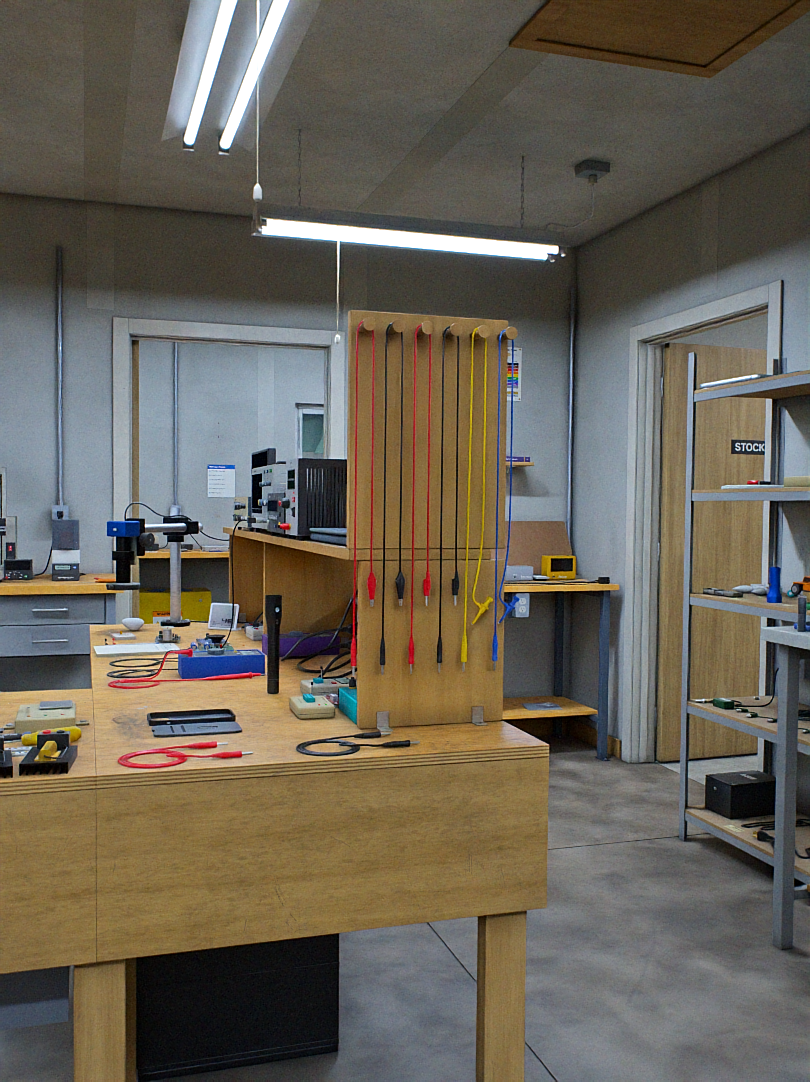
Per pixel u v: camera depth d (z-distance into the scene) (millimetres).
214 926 1446
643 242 4785
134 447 4916
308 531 2037
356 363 1633
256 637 2771
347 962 2741
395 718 1705
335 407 5061
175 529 2993
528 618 5438
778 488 3249
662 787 4486
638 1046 2329
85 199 4659
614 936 2924
